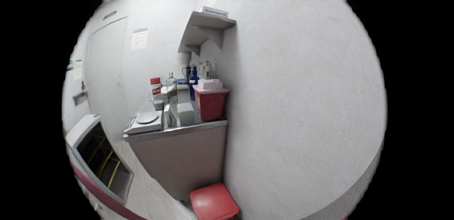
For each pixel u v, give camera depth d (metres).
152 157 0.353
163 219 0.414
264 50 0.241
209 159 0.531
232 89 0.424
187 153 0.439
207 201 0.456
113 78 0.783
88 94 0.480
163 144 0.360
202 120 0.433
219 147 0.526
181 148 0.412
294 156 0.199
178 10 0.844
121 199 0.313
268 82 0.255
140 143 0.304
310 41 0.121
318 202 0.097
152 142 0.331
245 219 0.446
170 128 0.364
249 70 0.314
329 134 0.120
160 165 0.389
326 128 0.127
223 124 0.471
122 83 0.895
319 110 0.141
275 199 0.242
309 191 0.137
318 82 0.134
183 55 1.224
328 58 0.099
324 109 0.130
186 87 0.940
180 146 0.405
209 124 0.432
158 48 1.003
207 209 0.403
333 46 0.078
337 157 0.094
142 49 0.884
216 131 0.468
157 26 0.835
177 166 0.443
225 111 0.510
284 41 0.178
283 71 0.206
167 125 0.369
